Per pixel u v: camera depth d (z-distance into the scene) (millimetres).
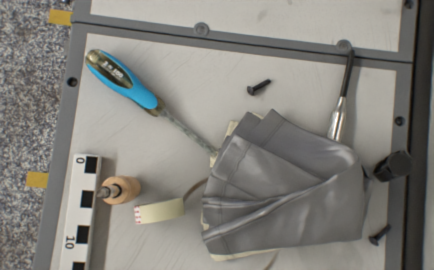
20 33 1212
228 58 550
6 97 1190
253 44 555
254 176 490
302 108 547
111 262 516
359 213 473
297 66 553
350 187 469
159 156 532
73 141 529
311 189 474
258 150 491
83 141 530
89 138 531
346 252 530
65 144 528
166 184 529
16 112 1187
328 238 482
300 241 488
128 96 518
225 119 541
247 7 559
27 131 1182
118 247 518
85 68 540
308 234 483
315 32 559
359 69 556
